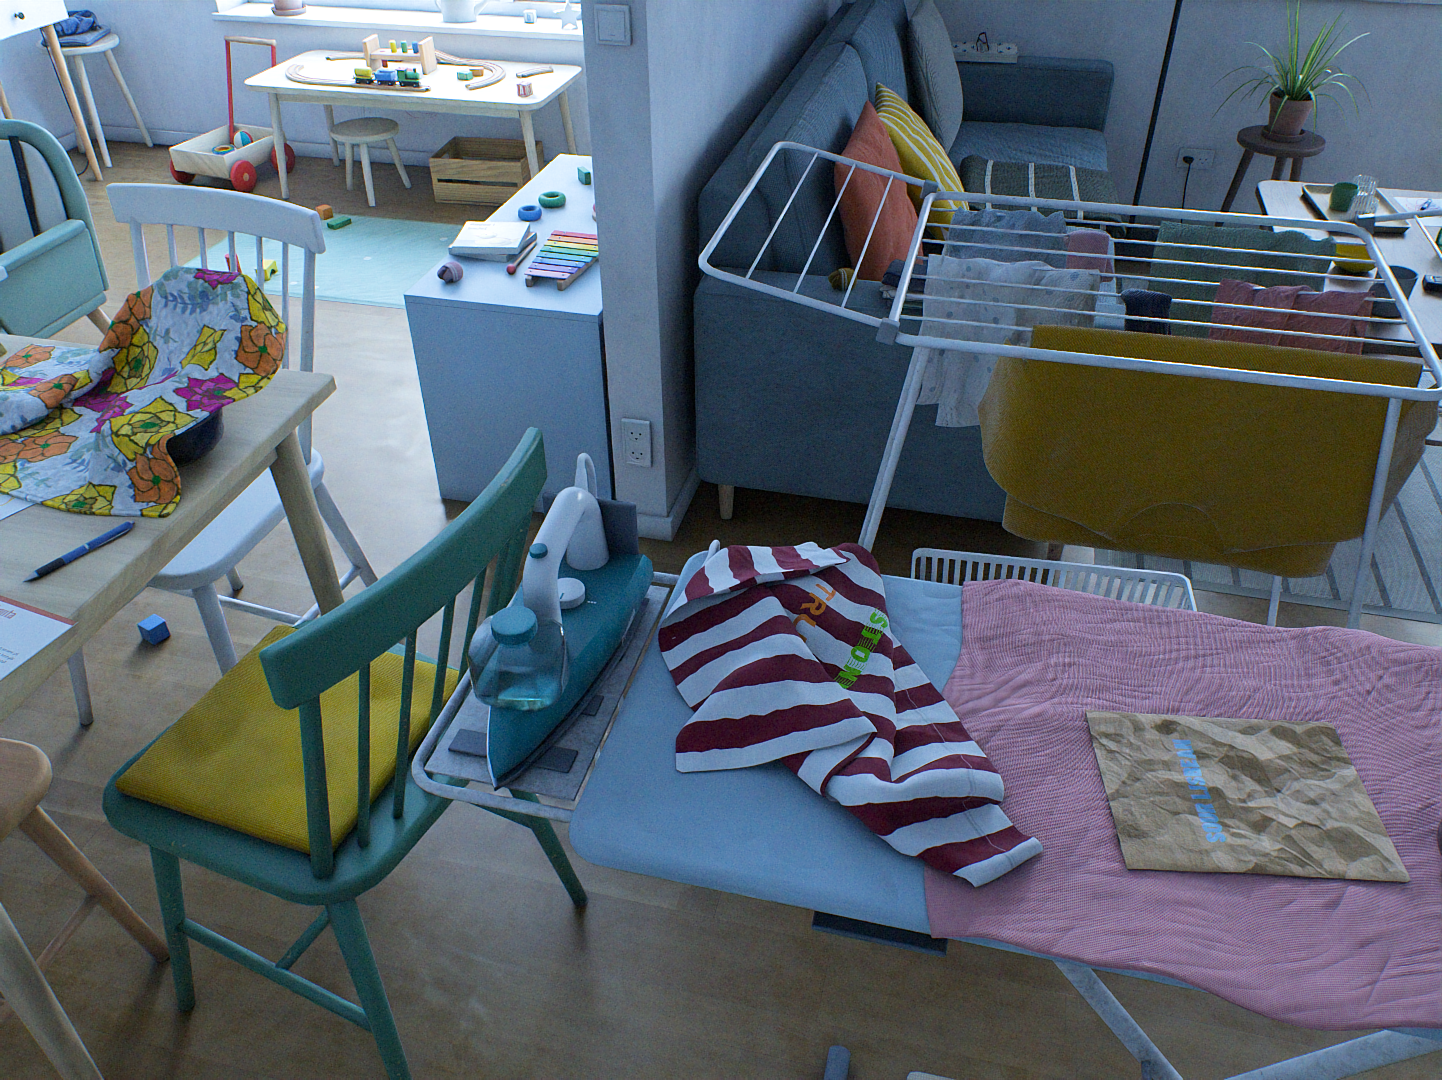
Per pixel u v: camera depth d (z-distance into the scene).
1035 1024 1.655
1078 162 3.394
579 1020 1.664
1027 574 2.169
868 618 1.005
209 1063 1.615
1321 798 0.864
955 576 2.200
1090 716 0.930
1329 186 3.153
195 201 1.953
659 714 0.942
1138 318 1.502
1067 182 3.188
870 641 0.989
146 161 4.767
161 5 4.585
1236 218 1.780
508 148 4.456
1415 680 0.967
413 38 4.408
